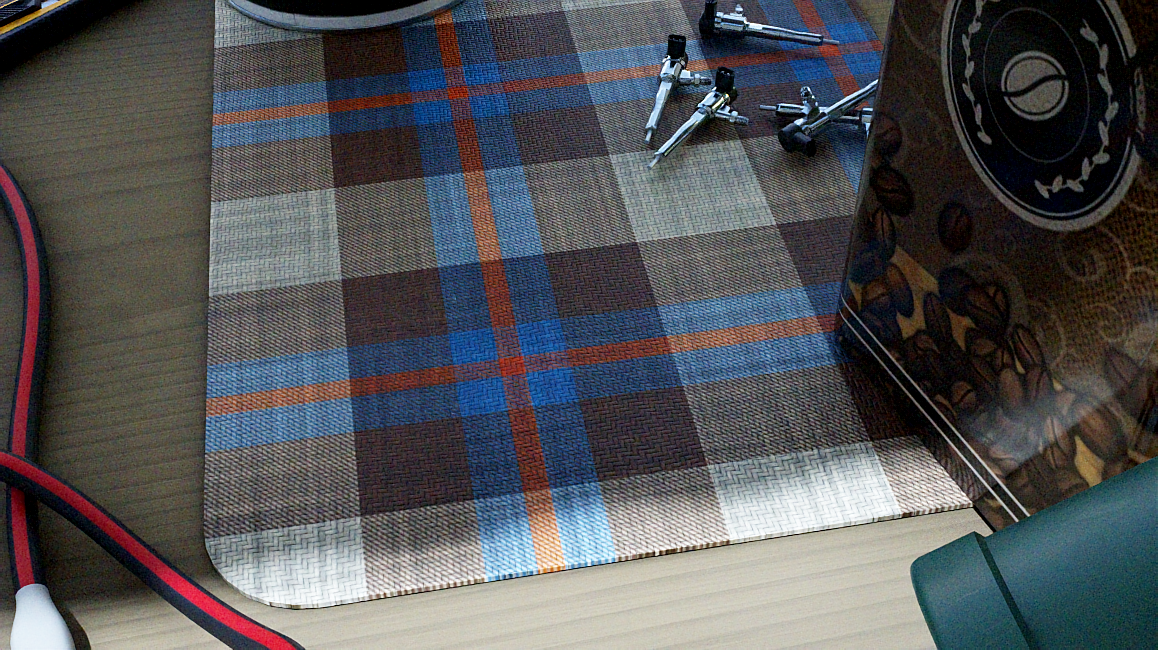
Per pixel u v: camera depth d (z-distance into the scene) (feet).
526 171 1.454
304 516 1.131
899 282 1.133
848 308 1.225
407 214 1.406
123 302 1.329
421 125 1.515
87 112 1.553
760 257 1.352
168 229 1.406
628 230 1.384
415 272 1.343
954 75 0.980
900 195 1.092
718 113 1.493
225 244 1.376
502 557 1.099
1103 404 0.937
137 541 1.086
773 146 1.479
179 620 1.070
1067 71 0.871
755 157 1.466
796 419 1.200
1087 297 0.919
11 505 1.121
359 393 1.229
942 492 1.141
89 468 1.181
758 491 1.144
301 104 1.546
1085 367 0.943
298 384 1.238
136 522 1.139
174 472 1.177
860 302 1.202
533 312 1.300
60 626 1.022
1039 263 0.955
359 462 1.172
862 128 1.487
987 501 1.109
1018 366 1.015
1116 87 0.835
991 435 1.075
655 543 1.107
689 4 1.685
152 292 1.339
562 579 1.093
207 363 1.258
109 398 1.239
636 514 1.128
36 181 1.465
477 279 1.334
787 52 1.608
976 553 0.644
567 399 1.220
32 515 1.116
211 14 1.697
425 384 1.236
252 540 1.114
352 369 1.250
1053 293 0.951
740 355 1.257
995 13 0.919
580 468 1.164
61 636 1.015
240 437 1.193
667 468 1.163
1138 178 0.841
